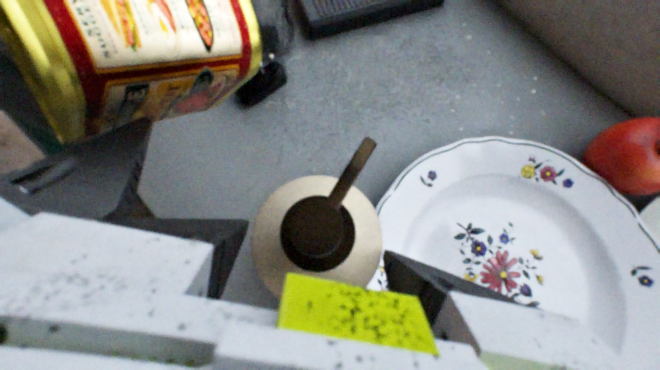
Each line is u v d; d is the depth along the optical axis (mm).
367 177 294
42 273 60
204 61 130
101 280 63
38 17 95
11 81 1052
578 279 269
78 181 121
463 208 282
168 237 81
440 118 312
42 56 95
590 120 319
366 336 52
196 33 124
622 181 263
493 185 284
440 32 338
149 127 153
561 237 277
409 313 60
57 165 121
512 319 86
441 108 315
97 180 125
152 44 114
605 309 260
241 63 144
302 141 300
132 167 136
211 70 136
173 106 161
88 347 55
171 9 118
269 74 297
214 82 145
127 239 76
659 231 282
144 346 55
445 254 271
